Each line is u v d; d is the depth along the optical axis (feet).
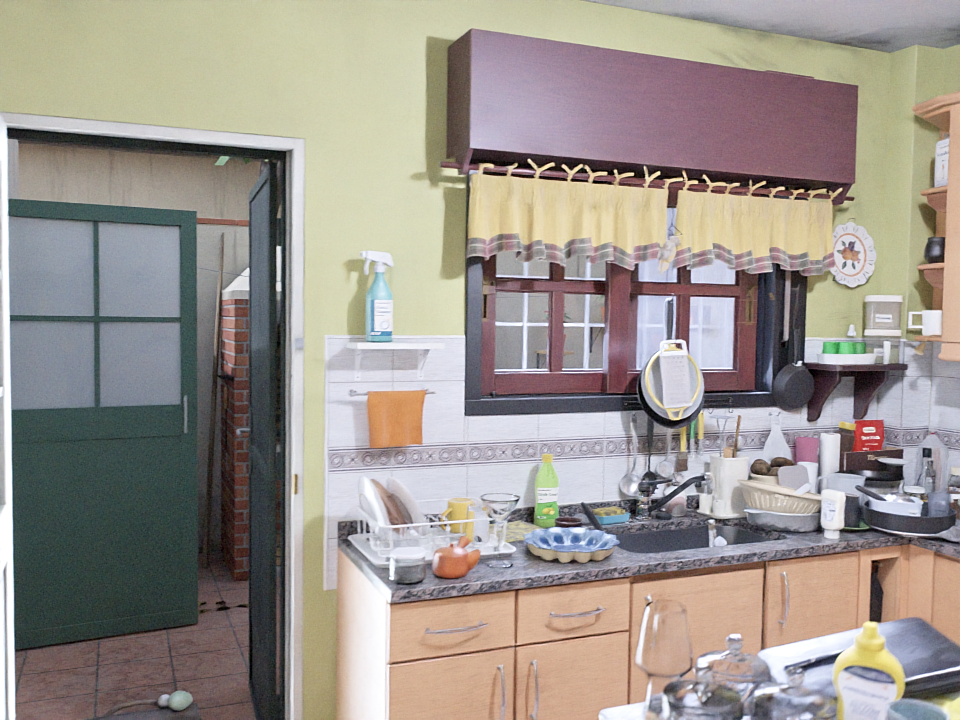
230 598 15.730
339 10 8.600
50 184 24.112
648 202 9.540
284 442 9.269
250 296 11.592
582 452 9.860
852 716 4.260
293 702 8.808
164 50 8.020
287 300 8.702
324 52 8.566
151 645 13.453
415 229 9.011
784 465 10.443
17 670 12.447
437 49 8.997
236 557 16.703
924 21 10.103
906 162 11.073
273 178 9.245
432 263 9.100
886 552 9.259
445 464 9.246
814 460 11.135
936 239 10.310
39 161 23.981
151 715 9.123
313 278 8.643
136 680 12.165
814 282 11.015
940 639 4.875
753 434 10.749
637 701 8.170
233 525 16.810
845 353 10.535
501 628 7.599
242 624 14.420
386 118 8.834
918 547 9.274
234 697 11.669
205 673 12.434
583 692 7.945
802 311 10.885
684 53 10.116
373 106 8.778
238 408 16.571
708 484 10.165
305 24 8.484
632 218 9.438
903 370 11.105
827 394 10.735
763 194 10.819
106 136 8.467
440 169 9.078
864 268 11.214
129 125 7.954
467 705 7.516
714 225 9.943
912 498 9.575
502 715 7.526
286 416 8.799
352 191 8.744
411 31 8.884
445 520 9.207
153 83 7.999
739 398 10.592
